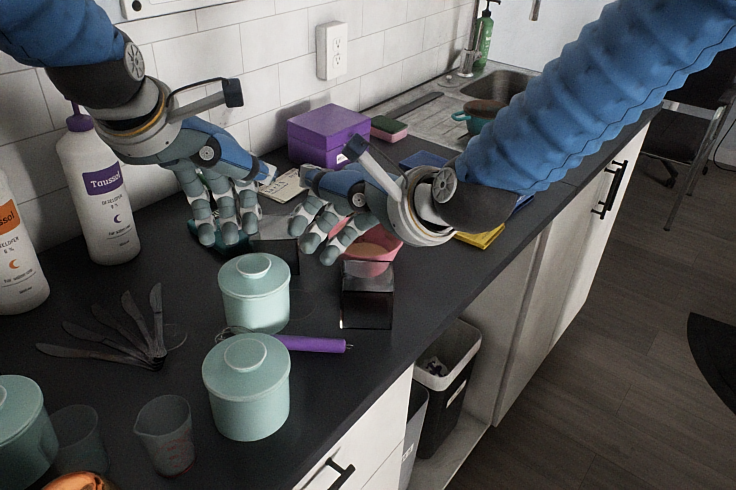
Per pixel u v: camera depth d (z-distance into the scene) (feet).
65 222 3.237
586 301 7.739
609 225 6.340
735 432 6.095
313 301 2.950
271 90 4.121
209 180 2.623
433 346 5.353
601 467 5.654
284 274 2.669
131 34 3.119
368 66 4.949
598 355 6.912
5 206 2.524
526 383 6.023
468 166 1.676
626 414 6.203
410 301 2.984
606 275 8.242
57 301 2.873
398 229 2.006
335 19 4.380
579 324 7.352
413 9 5.164
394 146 4.547
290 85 4.259
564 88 1.417
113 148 1.946
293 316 2.850
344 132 4.017
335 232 3.191
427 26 5.460
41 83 2.849
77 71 1.634
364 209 2.196
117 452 2.190
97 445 2.001
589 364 6.783
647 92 1.341
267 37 3.900
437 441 5.126
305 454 2.213
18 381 2.092
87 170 2.777
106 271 3.084
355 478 2.881
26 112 2.846
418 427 4.375
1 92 2.727
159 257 3.206
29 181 2.987
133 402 2.383
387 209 2.017
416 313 2.908
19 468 2.003
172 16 3.273
